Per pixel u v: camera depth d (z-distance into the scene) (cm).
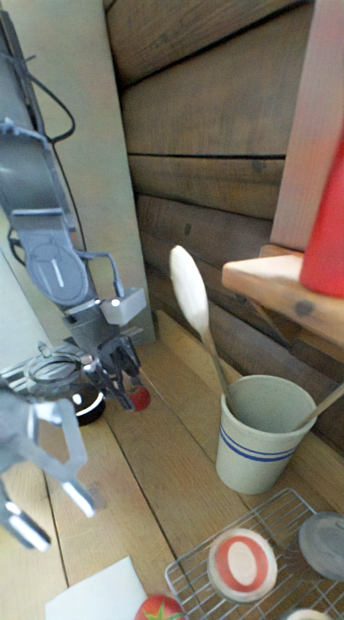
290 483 41.8
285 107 24.8
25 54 39.9
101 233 60.7
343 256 15.6
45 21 38.9
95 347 33.5
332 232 15.4
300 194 25.2
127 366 41.5
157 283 69.9
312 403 30.6
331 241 15.7
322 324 17.5
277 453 29.7
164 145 42.3
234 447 31.5
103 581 31.0
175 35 33.1
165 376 62.2
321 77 20.1
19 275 58.0
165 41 34.8
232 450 32.5
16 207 23.9
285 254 28.0
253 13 25.2
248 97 27.5
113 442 46.8
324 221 15.7
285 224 27.9
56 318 68.3
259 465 32.1
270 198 31.4
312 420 28.4
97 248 62.3
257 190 32.3
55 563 32.3
